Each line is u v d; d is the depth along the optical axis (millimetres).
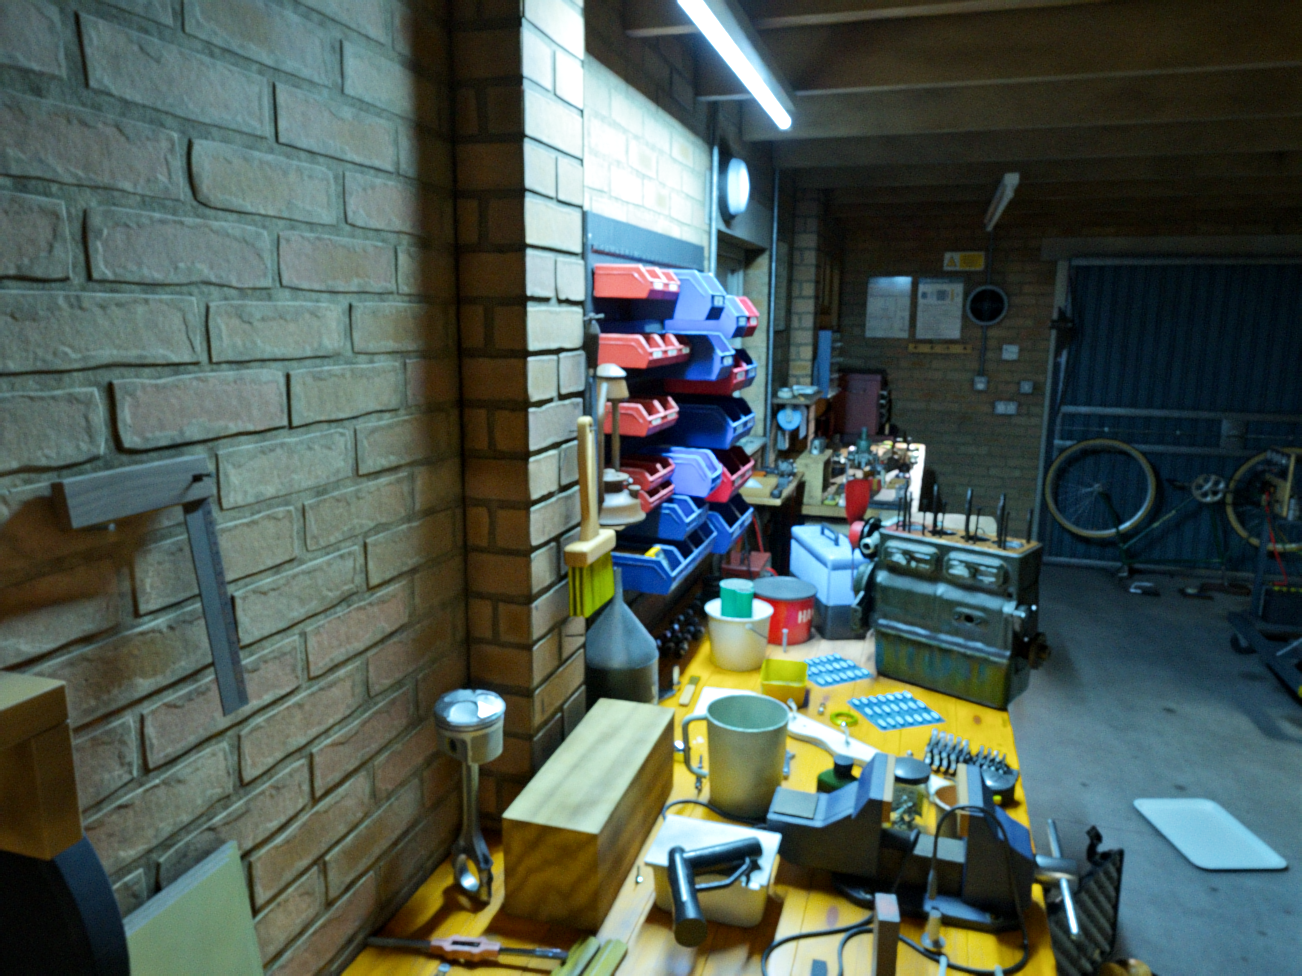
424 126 1199
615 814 1255
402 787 1254
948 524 3497
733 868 1210
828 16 1778
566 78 1362
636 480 1863
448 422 1309
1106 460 6093
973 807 1210
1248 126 3092
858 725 1837
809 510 3861
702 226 2613
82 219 732
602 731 1471
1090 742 3660
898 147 3429
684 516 2045
